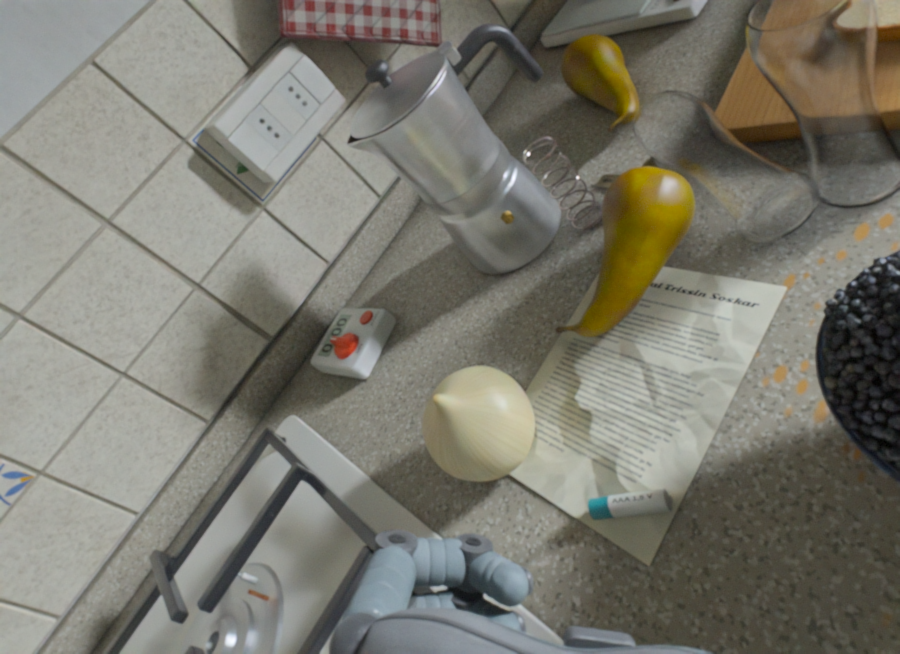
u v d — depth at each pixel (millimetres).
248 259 576
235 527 498
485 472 340
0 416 467
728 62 496
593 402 361
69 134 477
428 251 603
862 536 241
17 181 459
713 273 369
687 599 265
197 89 533
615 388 358
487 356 448
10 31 455
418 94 400
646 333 369
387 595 146
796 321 316
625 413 342
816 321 309
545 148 591
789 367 302
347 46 619
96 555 519
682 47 555
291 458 472
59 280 482
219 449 569
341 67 617
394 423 465
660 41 586
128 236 514
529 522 337
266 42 567
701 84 500
